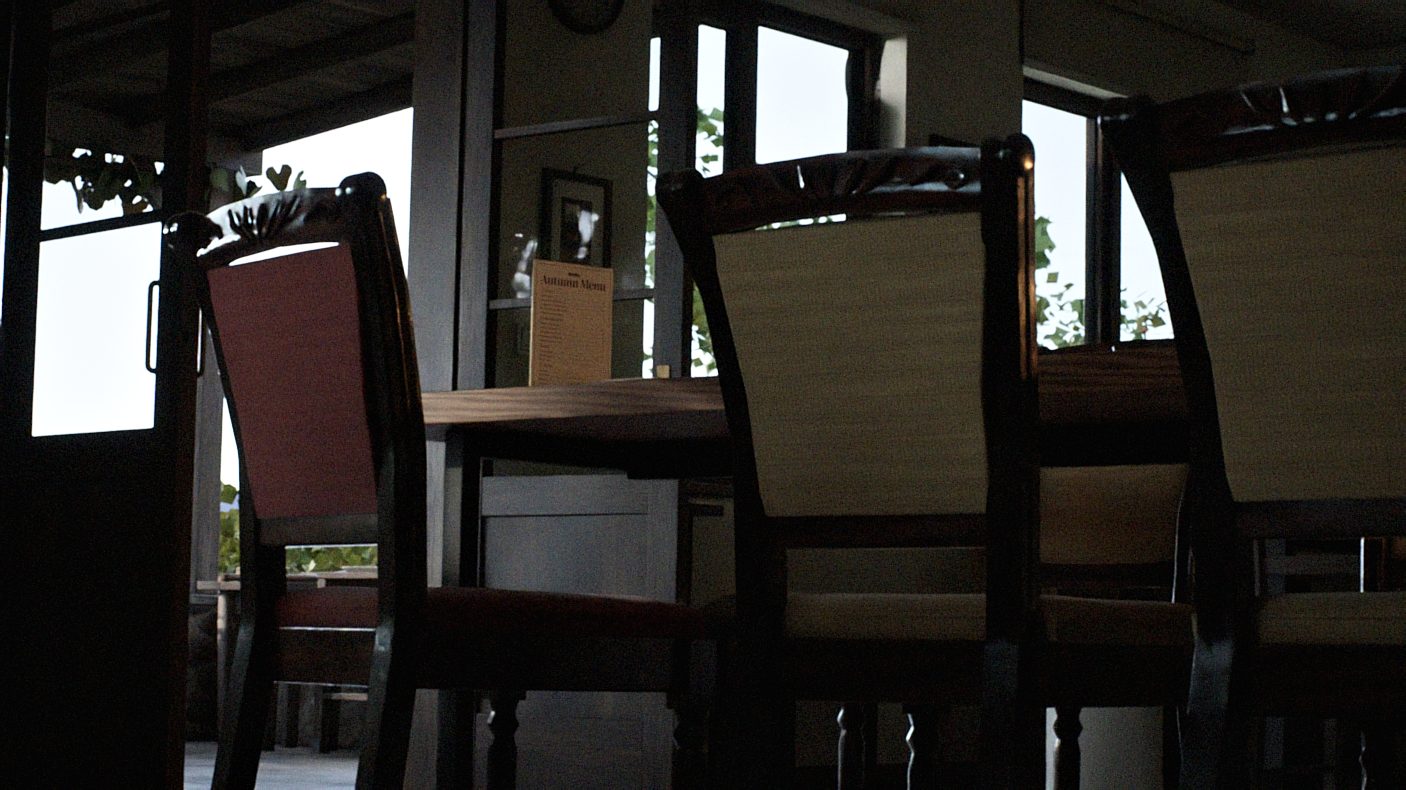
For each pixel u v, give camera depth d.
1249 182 2.553
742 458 3.101
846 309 2.983
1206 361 2.617
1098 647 2.950
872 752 8.600
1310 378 2.538
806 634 3.070
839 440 3.010
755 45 8.621
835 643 3.034
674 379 3.680
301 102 11.451
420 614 3.205
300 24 10.345
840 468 3.014
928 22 9.120
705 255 3.085
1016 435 2.886
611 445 4.259
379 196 3.151
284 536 3.401
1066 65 9.676
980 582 8.836
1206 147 2.564
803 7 8.738
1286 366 2.553
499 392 3.889
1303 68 10.973
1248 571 2.620
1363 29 10.864
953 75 9.210
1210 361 2.614
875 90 9.092
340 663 3.308
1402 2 10.393
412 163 7.723
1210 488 2.620
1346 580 11.048
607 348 4.375
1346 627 2.547
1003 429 2.895
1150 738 6.216
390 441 3.206
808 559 8.536
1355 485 2.522
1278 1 10.446
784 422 3.051
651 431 4.006
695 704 3.389
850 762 4.338
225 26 9.986
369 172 3.148
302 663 3.378
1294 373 2.548
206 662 11.466
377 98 11.268
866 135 9.052
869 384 2.977
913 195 2.898
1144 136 2.604
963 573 9.125
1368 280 2.488
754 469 3.091
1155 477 4.497
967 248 2.882
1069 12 9.707
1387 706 2.504
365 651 3.266
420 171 7.699
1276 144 2.517
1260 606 2.615
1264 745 6.245
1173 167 2.599
